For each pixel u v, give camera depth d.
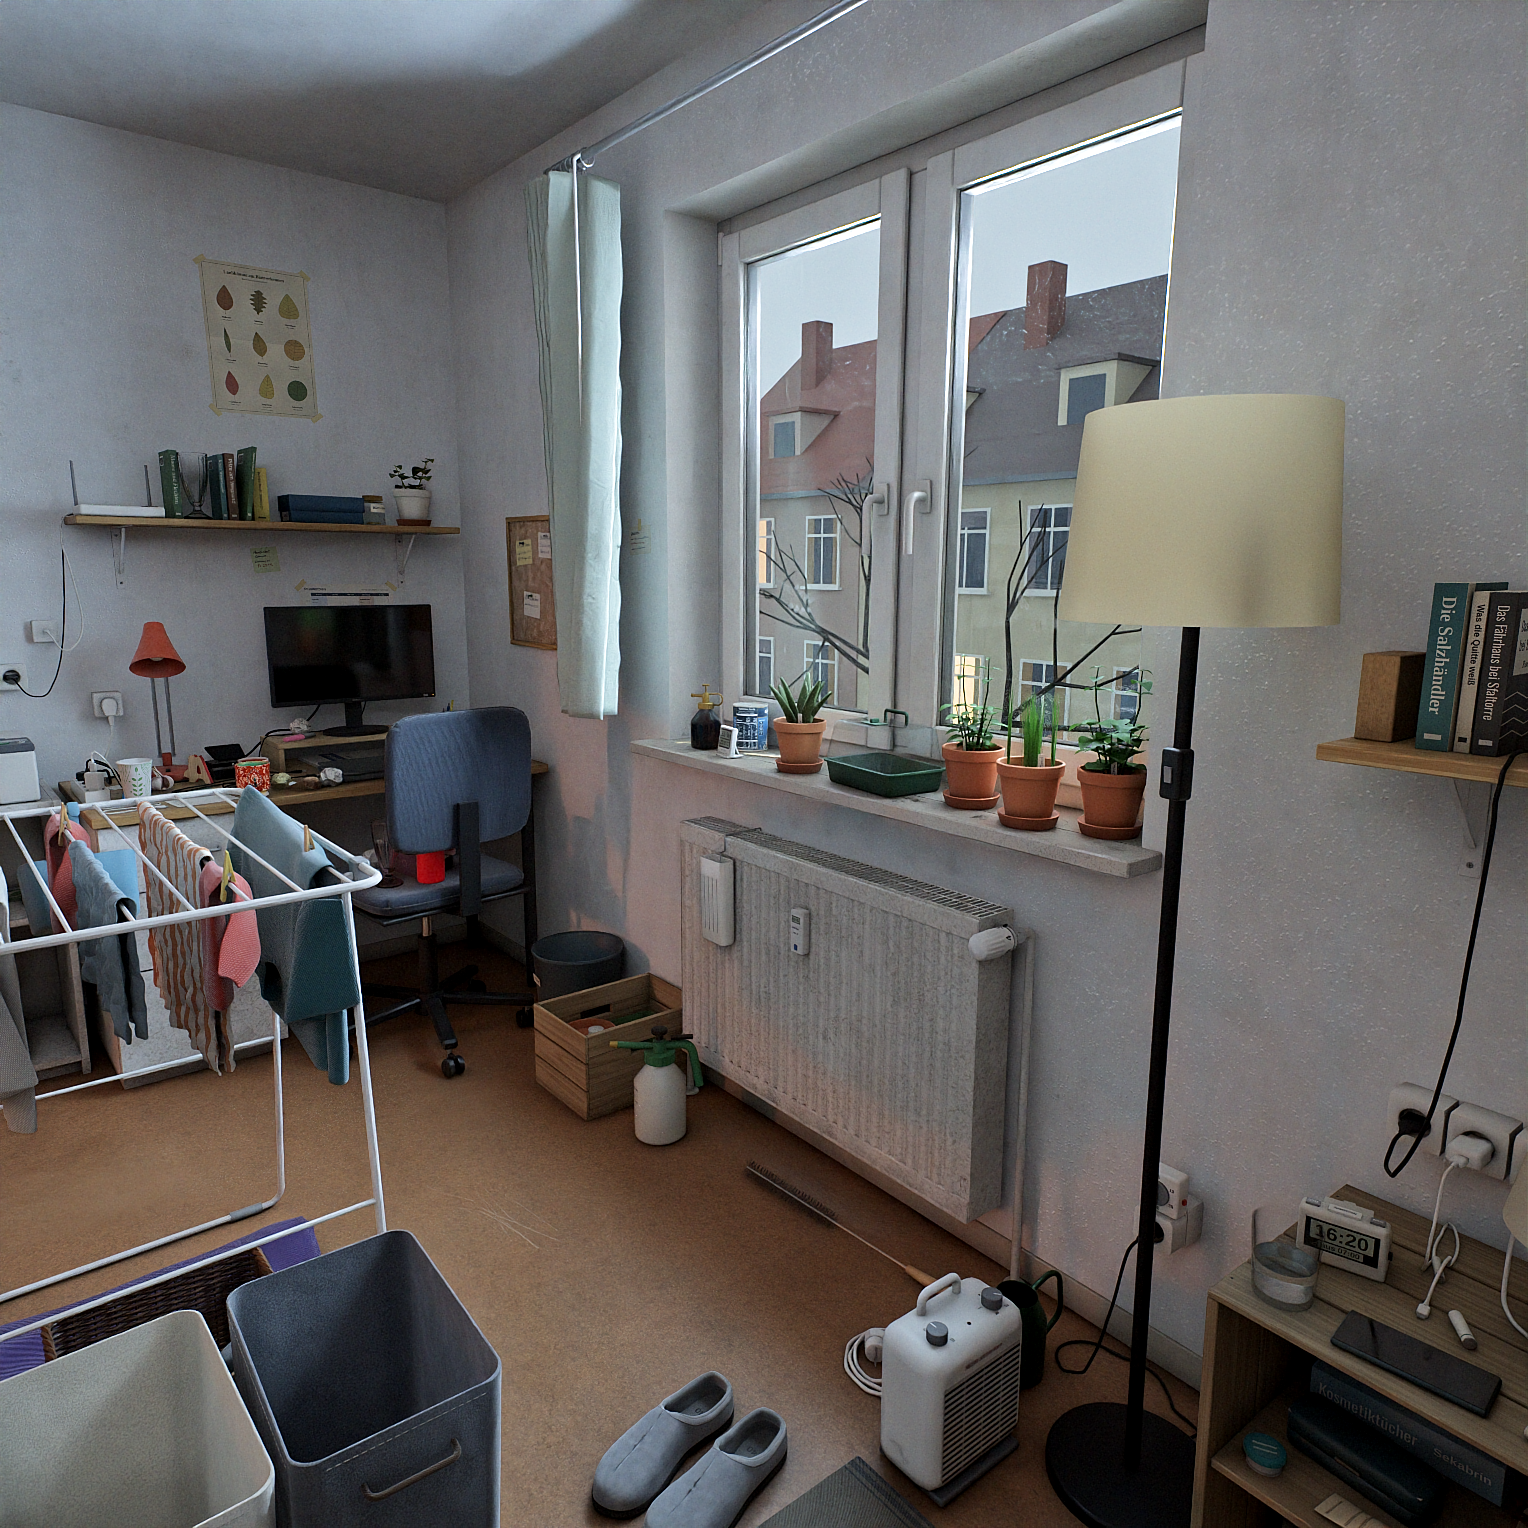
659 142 2.618
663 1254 2.173
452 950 3.856
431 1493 1.254
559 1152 2.543
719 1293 2.059
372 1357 1.563
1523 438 1.336
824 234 2.430
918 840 2.202
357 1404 1.558
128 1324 1.779
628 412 2.853
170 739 3.176
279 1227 2.098
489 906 3.915
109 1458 1.365
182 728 3.292
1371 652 1.494
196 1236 2.235
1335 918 1.572
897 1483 1.644
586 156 2.582
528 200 2.671
